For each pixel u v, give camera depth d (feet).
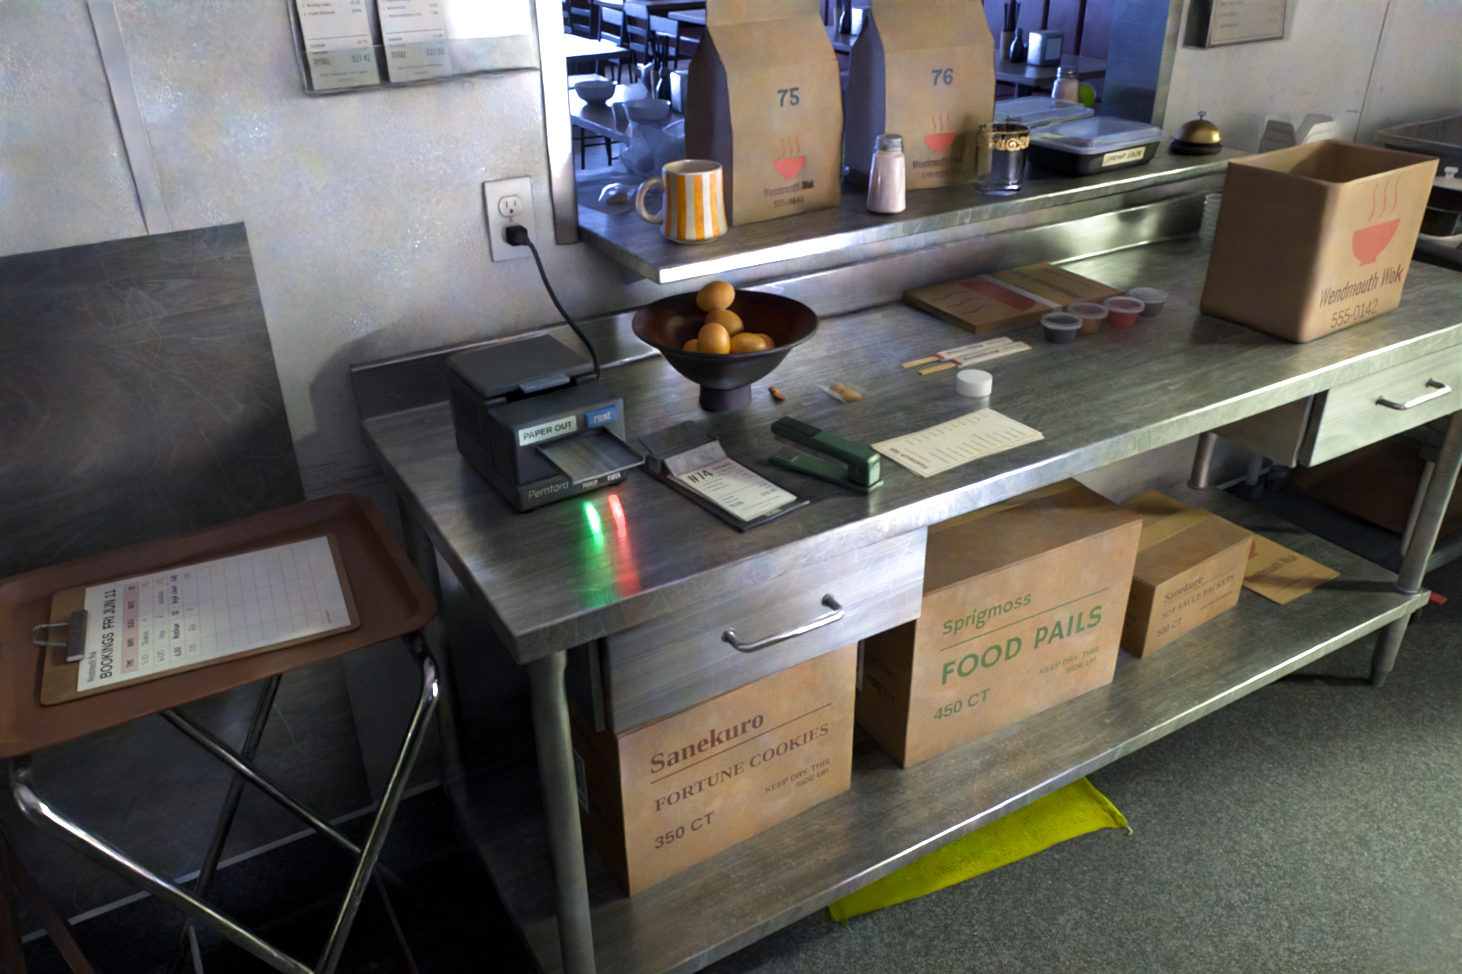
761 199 5.350
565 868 4.411
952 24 5.684
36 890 5.009
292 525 4.751
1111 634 6.401
